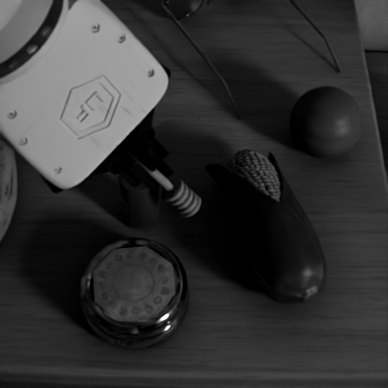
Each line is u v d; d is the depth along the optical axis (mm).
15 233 590
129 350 537
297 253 522
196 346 541
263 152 645
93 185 619
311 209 613
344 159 643
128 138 500
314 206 615
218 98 679
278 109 674
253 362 535
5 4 240
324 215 610
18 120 397
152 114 483
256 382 537
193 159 638
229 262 582
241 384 541
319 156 619
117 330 510
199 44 718
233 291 568
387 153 800
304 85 692
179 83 688
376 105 839
